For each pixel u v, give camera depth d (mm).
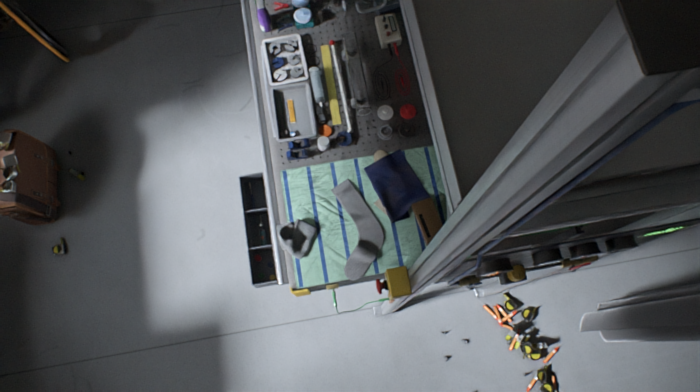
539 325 2392
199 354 2352
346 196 1626
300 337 2375
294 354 2353
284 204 1628
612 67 272
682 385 2317
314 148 1684
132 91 2741
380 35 1759
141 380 2319
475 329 2387
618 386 2315
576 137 324
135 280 2450
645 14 255
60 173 2606
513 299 2427
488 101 674
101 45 2823
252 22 1823
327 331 2383
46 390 2306
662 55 248
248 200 1716
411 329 2386
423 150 1681
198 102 2723
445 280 1122
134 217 2540
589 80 304
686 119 667
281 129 1696
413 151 1679
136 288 2439
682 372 2333
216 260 2478
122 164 2621
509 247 1589
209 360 2345
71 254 2486
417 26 695
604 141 339
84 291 2434
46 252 2488
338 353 2355
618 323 1980
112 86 2750
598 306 2299
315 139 1693
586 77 300
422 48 688
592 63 290
